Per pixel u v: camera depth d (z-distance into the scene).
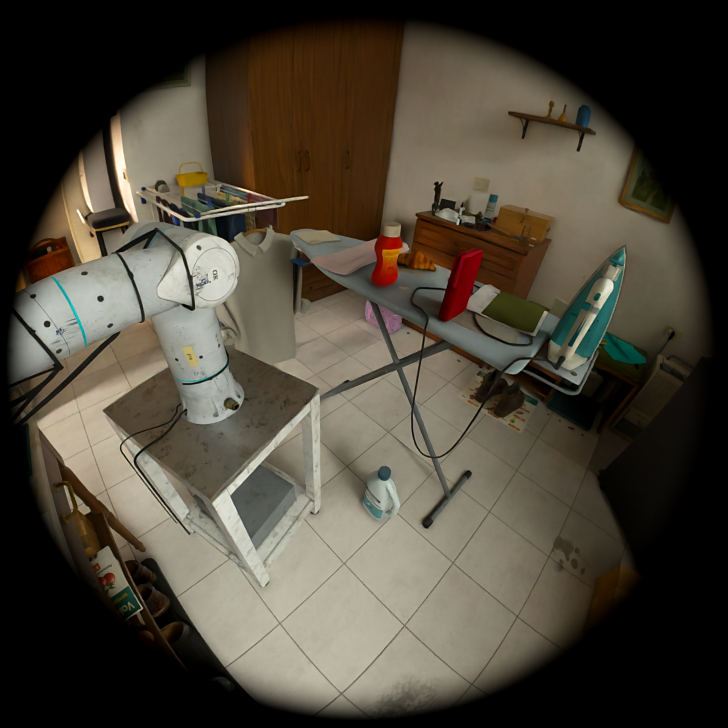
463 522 1.290
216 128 1.754
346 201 2.280
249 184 1.757
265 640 0.906
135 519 1.154
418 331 2.411
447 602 1.045
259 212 1.631
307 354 2.083
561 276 1.881
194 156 1.865
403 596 1.055
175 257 0.428
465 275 0.731
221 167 1.901
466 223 1.776
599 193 1.533
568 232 1.743
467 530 1.264
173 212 1.325
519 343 0.760
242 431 0.692
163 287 0.417
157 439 0.644
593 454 1.619
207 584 1.017
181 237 0.447
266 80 1.435
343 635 0.944
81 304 0.331
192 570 1.045
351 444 1.556
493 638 0.951
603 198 1.530
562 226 1.752
